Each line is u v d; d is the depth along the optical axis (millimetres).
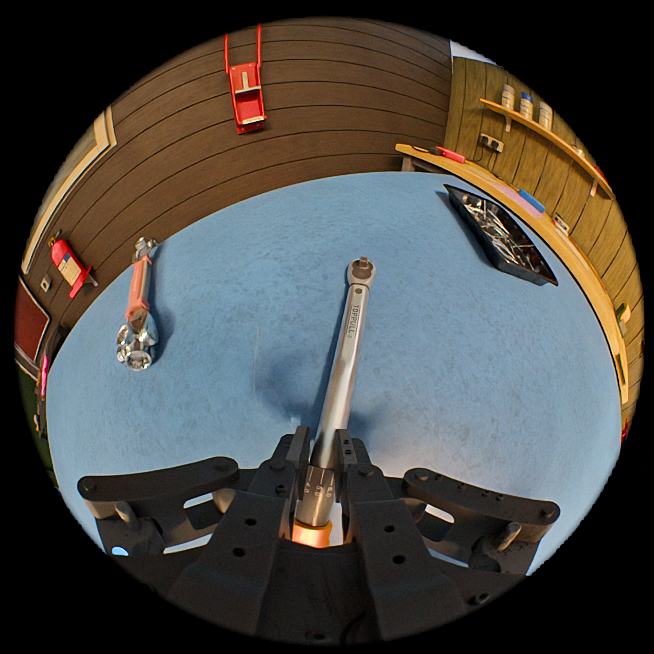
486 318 150
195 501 82
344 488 54
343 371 112
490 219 261
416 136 662
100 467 67
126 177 268
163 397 121
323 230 213
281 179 685
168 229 578
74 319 407
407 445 106
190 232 245
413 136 660
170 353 141
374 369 132
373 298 161
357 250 193
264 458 104
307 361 136
